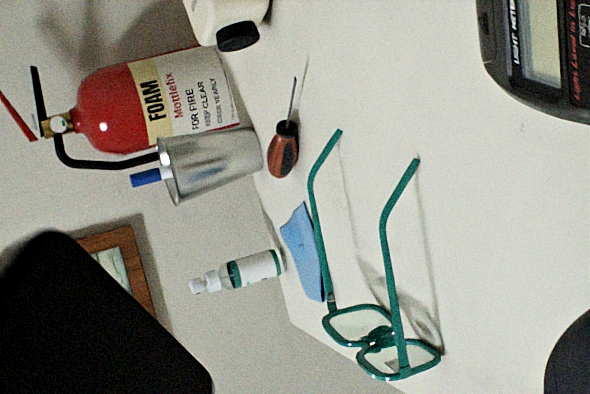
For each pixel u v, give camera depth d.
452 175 0.531
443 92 0.512
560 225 0.433
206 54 1.497
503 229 0.489
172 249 1.649
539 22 0.358
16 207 1.577
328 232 0.801
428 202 0.574
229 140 0.942
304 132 0.788
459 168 0.519
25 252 0.109
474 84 0.476
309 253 0.861
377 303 0.725
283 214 0.936
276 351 1.708
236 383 1.691
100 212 1.614
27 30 1.568
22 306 0.104
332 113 0.704
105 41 1.602
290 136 0.784
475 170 0.501
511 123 0.451
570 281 0.438
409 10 0.525
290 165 0.819
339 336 0.679
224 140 0.941
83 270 0.112
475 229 0.521
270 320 1.702
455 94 0.499
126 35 1.610
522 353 0.507
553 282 0.454
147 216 1.635
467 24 0.466
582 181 0.405
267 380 1.706
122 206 1.623
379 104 0.608
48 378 0.104
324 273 0.714
